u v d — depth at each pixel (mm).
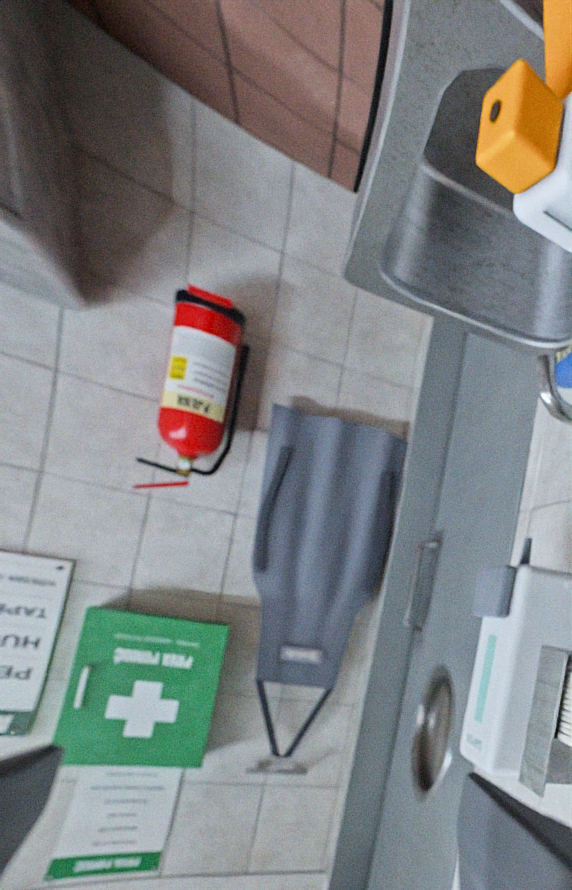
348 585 1942
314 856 2003
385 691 1962
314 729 1987
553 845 107
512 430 1508
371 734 1949
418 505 1985
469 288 771
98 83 1754
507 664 705
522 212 173
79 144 1733
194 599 1834
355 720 2019
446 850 1418
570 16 165
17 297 1678
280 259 1901
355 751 1931
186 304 1670
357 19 1495
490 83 617
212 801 1875
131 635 1659
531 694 714
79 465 1717
